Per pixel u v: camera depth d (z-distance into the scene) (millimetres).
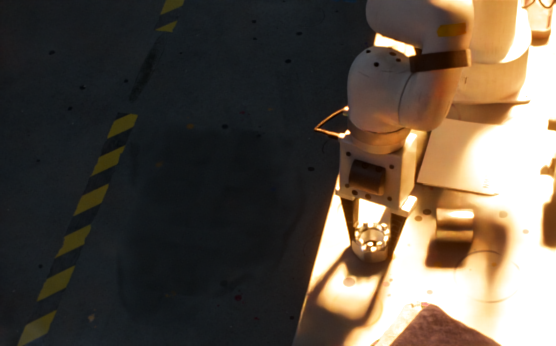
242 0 3549
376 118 1624
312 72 3348
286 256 2952
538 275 1764
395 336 1660
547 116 1961
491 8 1886
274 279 2910
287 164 3139
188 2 3554
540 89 2000
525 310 1727
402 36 1592
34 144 3222
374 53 1613
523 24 1985
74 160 3180
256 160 3152
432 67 1565
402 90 1589
